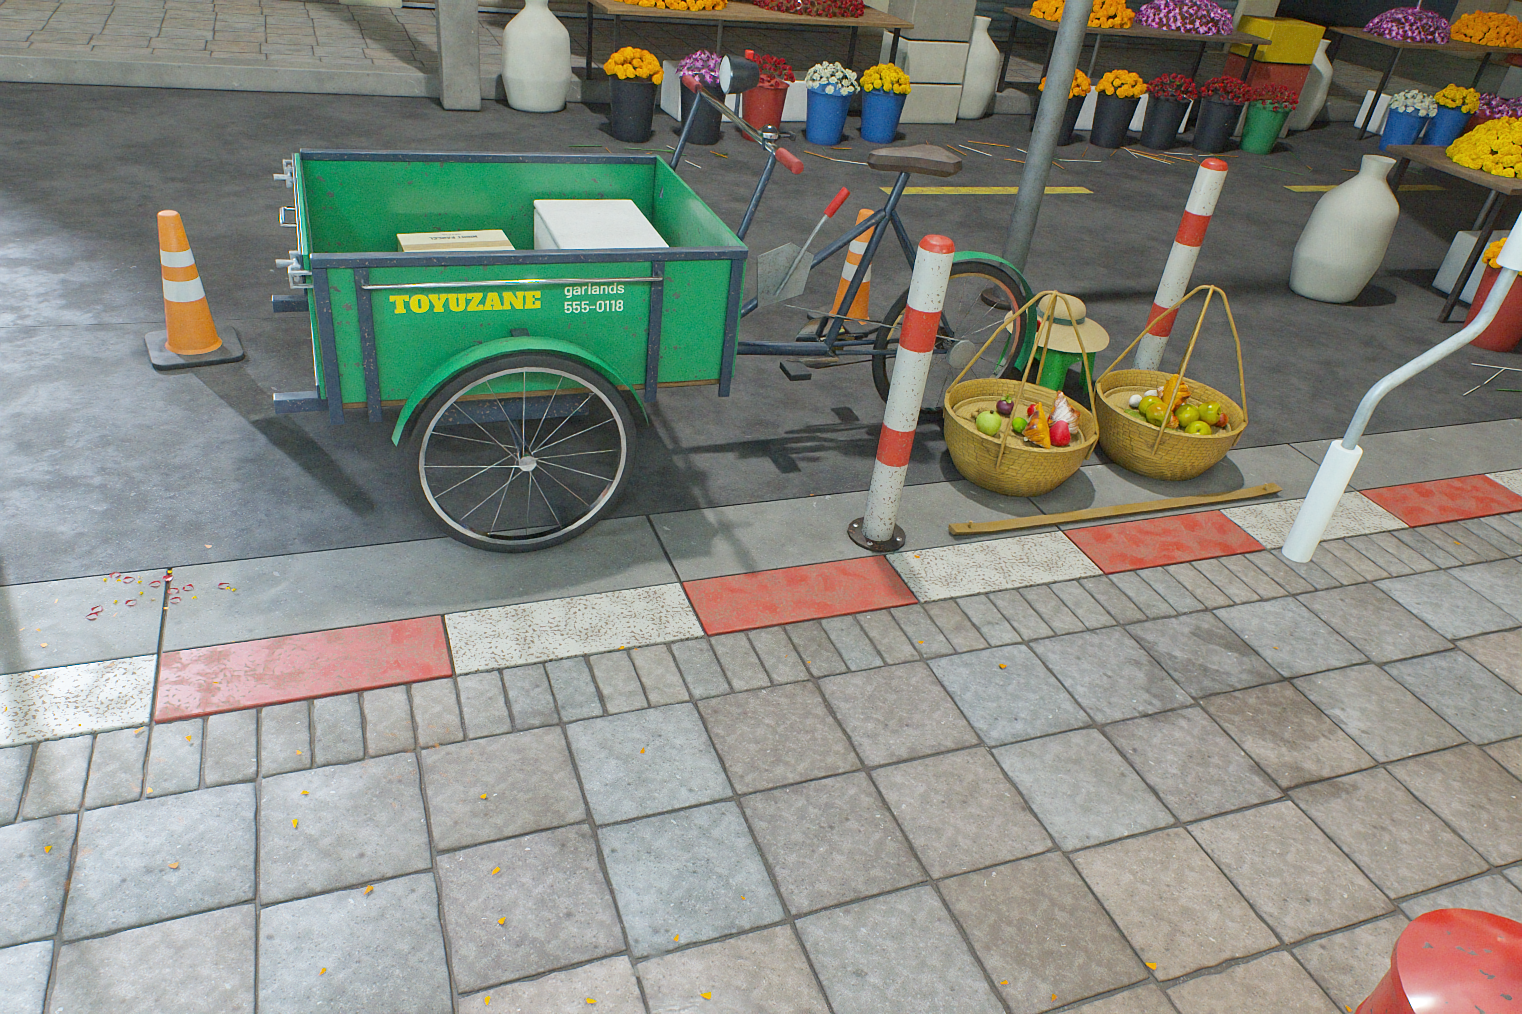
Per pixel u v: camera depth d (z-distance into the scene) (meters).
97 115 5.542
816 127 6.669
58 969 1.750
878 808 2.219
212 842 1.977
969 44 7.509
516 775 2.186
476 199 3.141
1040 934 2.007
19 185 4.603
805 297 4.548
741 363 3.933
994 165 6.765
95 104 5.696
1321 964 2.024
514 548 2.788
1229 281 5.340
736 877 2.037
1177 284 3.801
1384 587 3.145
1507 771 2.542
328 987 1.769
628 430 2.712
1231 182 7.052
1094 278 5.160
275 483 2.958
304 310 3.037
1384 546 3.342
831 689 2.508
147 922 1.836
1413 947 1.442
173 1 7.466
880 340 3.437
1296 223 6.376
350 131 5.825
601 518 2.837
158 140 5.321
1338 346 4.745
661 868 2.035
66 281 3.873
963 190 6.204
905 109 7.394
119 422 3.131
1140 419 3.516
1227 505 3.443
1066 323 3.841
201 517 2.792
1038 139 4.338
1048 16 7.466
